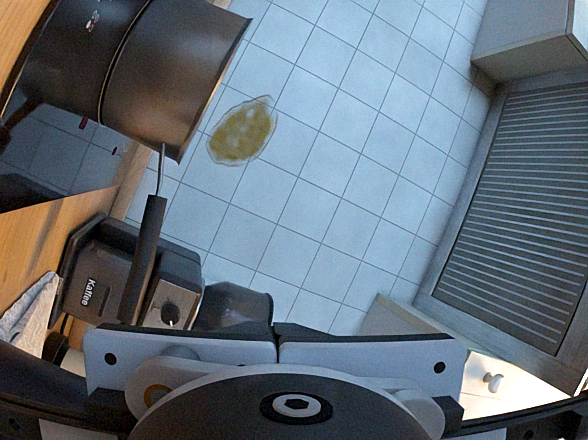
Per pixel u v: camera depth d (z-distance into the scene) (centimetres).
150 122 30.4
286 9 71.4
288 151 75.5
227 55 28.7
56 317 42.2
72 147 27.5
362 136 79.1
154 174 69.4
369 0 75.5
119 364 7.7
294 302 79.9
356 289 83.3
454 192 87.0
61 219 35.0
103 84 27.9
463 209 83.8
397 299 86.5
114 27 23.3
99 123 32.4
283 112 74.2
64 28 16.0
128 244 51.6
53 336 47.4
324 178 78.1
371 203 81.5
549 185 62.3
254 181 74.5
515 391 59.2
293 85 73.9
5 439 14.5
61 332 55.3
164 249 53.5
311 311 81.2
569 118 61.5
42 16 13.7
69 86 20.9
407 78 80.2
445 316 75.8
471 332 67.4
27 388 17.2
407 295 87.1
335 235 80.3
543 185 63.8
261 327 14.1
